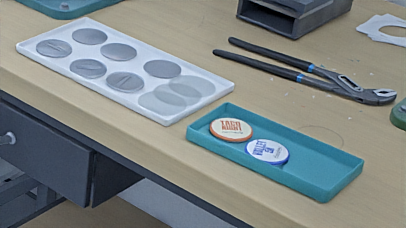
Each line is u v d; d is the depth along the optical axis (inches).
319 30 60.12
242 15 60.67
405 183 45.94
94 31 57.86
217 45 57.68
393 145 48.84
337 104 52.19
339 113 51.37
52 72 53.85
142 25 59.59
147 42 57.60
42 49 55.68
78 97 51.58
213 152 47.52
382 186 45.63
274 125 48.79
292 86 53.71
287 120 50.50
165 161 47.55
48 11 59.81
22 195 104.72
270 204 43.98
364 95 52.20
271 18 60.48
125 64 54.81
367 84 54.31
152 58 55.59
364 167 46.97
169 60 55.40
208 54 56.61
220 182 45.42
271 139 48.58
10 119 57.83
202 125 49.19
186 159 46.87
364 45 58.59
